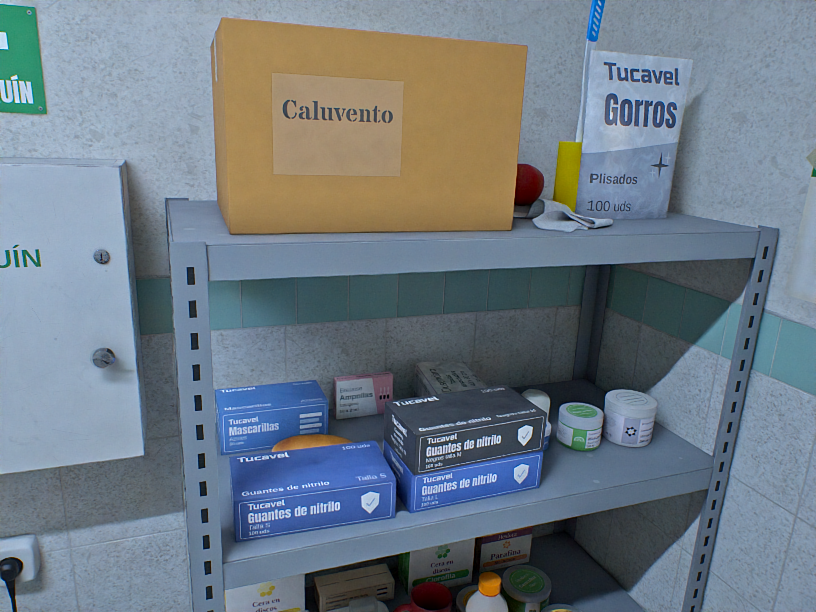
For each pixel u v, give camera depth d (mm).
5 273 878
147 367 1131
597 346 1433
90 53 968
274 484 874
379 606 1204
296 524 872
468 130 818
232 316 1160
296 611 1255
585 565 1471
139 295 1092
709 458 1132
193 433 746
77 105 981
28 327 907
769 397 1044
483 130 824
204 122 1053
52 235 885
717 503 1129
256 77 718
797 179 975
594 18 1064
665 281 1246
